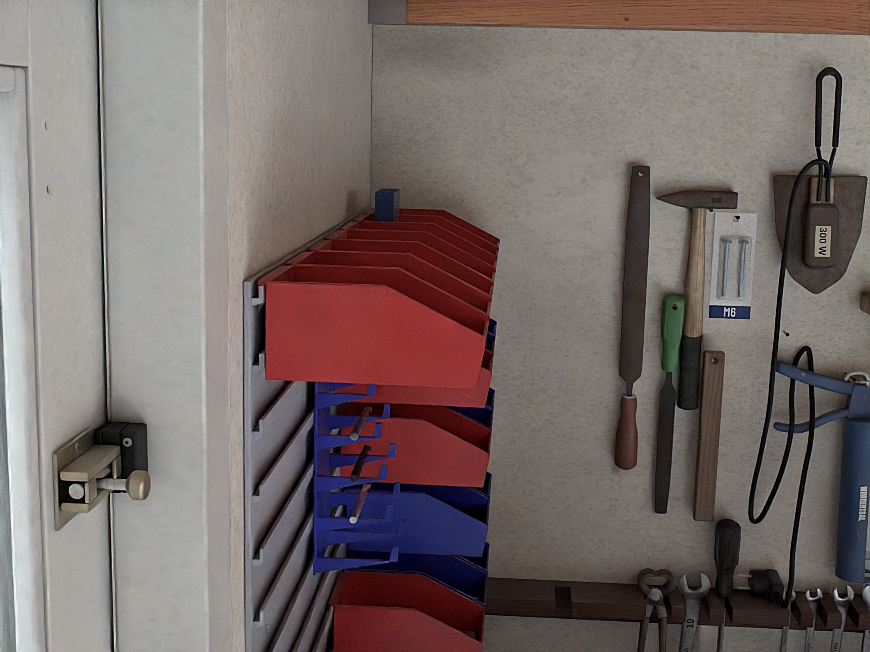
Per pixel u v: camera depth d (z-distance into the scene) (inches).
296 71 41.71
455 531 54.31
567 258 64.06
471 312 38.36
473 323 38.42
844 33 60.05
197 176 29.75
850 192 61.81
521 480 66.35
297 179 42.64
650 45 61.88
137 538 31.51
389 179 63.95
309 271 38.47
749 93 61.97
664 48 61.86
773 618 63.71
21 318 25.99
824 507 65.51
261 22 35.78
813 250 61.31
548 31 62.09
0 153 25.37
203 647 31.93
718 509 65.91
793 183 61.93
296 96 41.88
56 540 28.01
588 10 59.88
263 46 36.18
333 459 47.77
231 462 33.89
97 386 30.47
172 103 29.48
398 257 42.30
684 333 63.58
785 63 61.60
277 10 38.07
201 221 29.96
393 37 62.65
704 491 64.34
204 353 30.57
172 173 29.78
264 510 37.63
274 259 39.02
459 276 46.37
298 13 41.69
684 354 63.74
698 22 59.63
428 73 62.86
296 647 42.93
